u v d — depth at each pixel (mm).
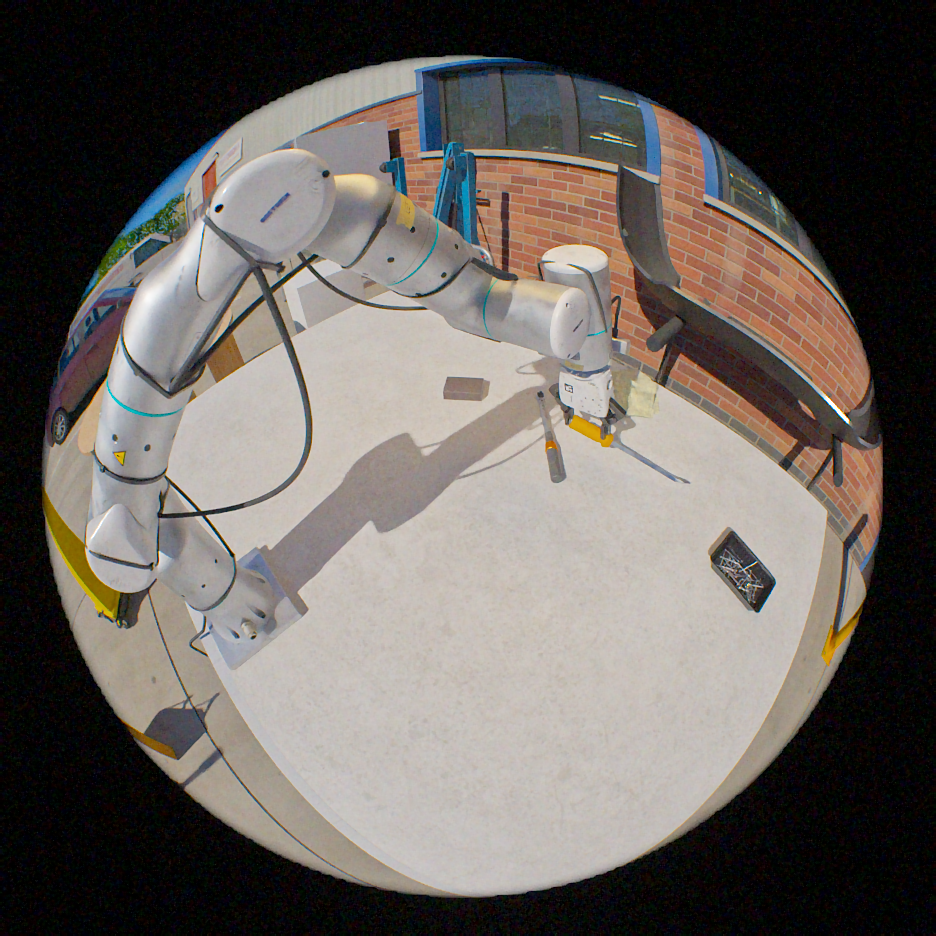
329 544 732
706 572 642
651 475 806
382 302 1425
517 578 673
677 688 506
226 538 744
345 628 621
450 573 686
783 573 605
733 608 582
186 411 1072
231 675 545
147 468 257
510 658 580
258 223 180
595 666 557
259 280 207
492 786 436
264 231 188
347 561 707
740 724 417
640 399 919
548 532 731
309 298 2003
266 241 195
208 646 581
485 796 424
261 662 570
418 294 411
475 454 868
